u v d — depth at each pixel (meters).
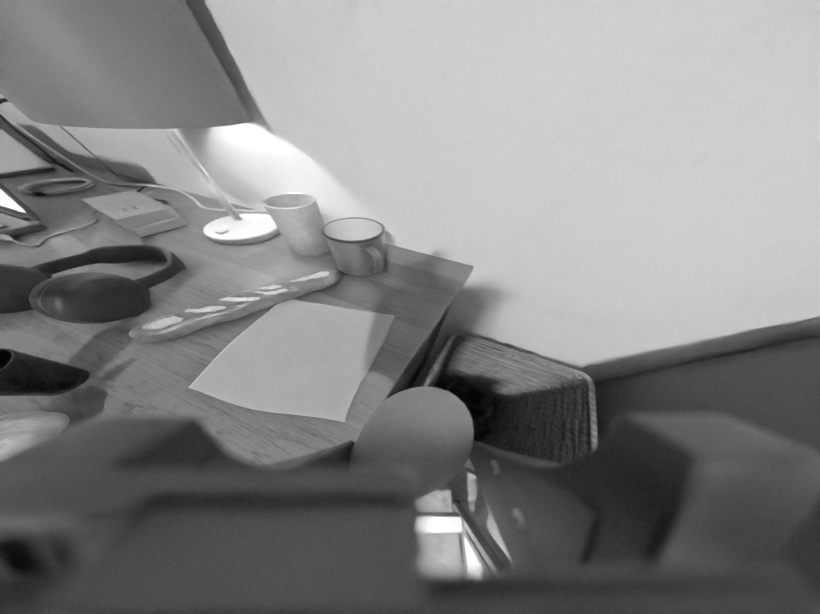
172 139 0.281
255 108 0.306
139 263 0.336
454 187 0.291
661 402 0.381
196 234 0.404
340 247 0.285
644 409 0.402
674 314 0.323
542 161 0.232
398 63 0.211
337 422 0.194
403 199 0.337
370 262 0.317
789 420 0.246
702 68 0.153
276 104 0.290
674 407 0.359
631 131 0.190
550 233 0.293
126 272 0.320
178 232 0.406
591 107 0.188
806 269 0.223
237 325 0.263
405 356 0.245
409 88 0.224
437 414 0.102
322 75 0.243
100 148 0.557
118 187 0.539
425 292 0.323
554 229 0.287
